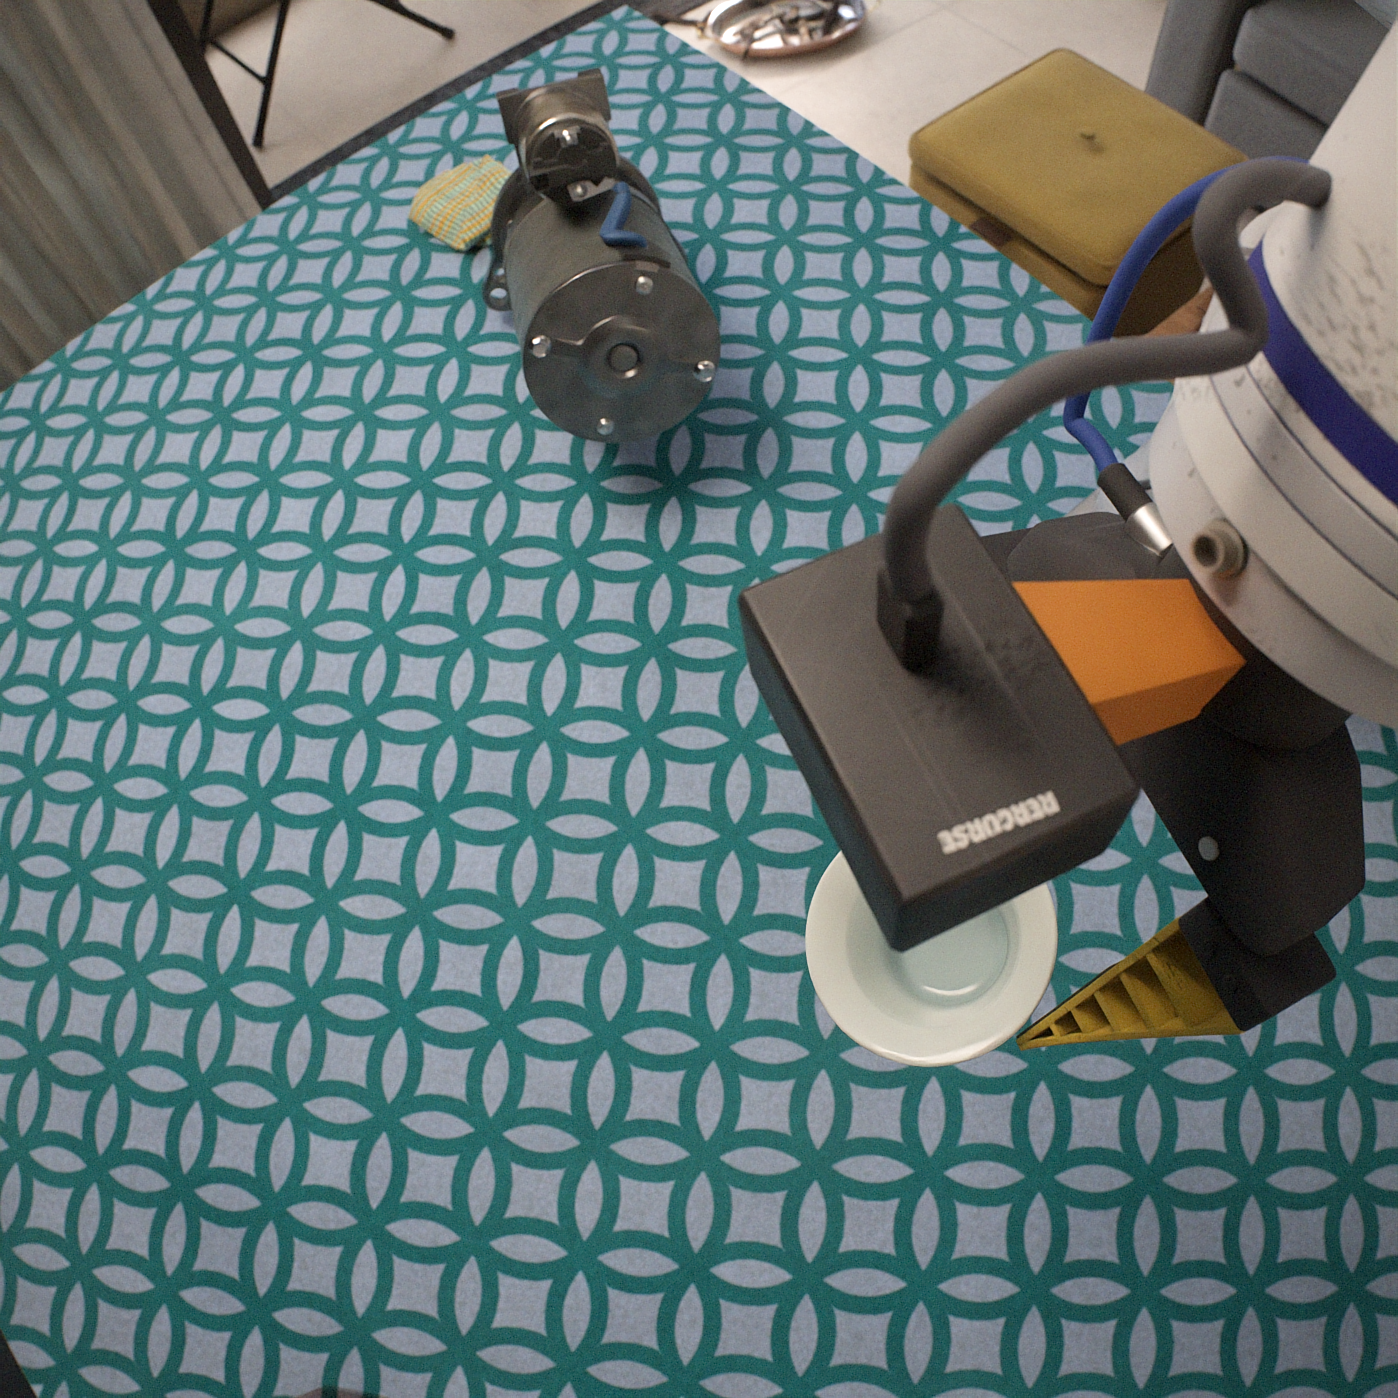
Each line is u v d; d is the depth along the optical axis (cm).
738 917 71.5
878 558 20.1
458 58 231.2
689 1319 61.9
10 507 89.4
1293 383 16.9
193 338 95.4
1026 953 35.9
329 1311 62.9
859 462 84.7
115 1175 66.7
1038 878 19.7
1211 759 24.2
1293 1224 61.3
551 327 68.5
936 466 15.2
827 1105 66.5
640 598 81.2
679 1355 61.1
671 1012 69.4
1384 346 15.1
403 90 227.9
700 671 78.6
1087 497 81.4
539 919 72.3
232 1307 63.1
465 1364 61.4
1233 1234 61.4
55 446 91.8
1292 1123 63.7
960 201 154.2
